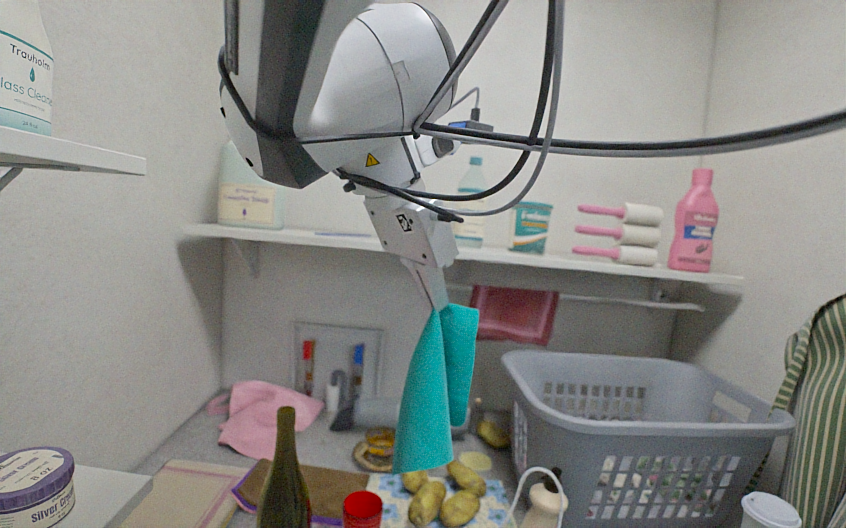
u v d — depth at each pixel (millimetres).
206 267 1030
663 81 1098
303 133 230
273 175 257
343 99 243
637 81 1096
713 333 1030
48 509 346
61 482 357
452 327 495
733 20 1006
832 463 619
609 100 1101
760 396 856
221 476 752
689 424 644
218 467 778
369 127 264
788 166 831
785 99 841
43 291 527
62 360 569
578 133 1111
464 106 1091
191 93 865
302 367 1171
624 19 1070
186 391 967
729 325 976
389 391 1197
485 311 972
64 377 575
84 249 601
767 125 893
